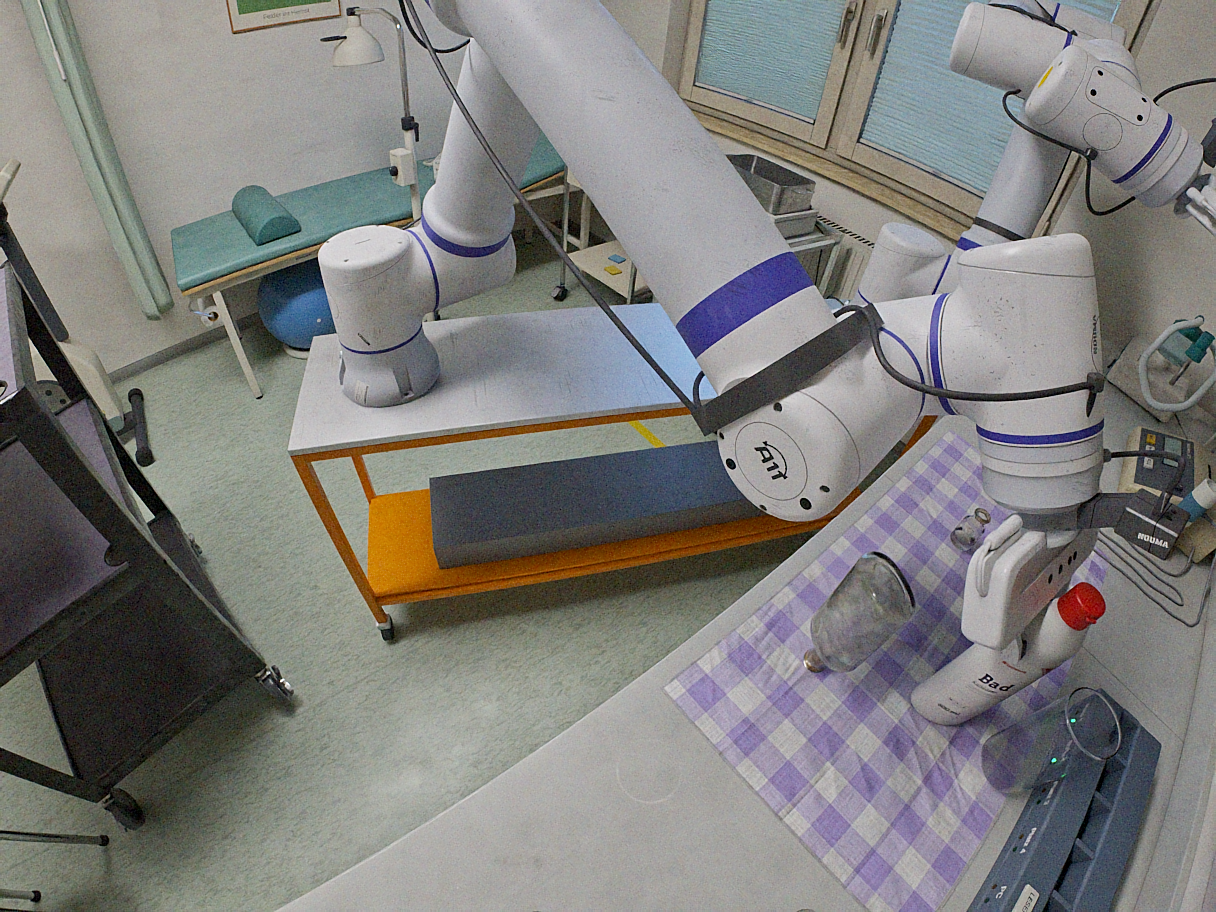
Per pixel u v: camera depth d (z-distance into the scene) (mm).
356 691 1316
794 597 605
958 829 424
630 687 523
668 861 411
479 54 547
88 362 1510
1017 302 299
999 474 354
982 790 450
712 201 316
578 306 2650
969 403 361
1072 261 275
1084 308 282
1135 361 974
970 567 350
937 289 1044
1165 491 265
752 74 1953
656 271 346
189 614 924
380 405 953
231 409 1987
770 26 1779
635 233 342
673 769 469
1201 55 769
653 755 477
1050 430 309
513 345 1113
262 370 2165
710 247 318
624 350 1130
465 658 1418
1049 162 828
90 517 670
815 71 1748
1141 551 687
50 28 980
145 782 1044
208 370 2145
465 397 993
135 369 2081
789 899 388
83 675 1029
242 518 1642
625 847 417
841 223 1884
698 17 1978
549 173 2235
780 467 331
